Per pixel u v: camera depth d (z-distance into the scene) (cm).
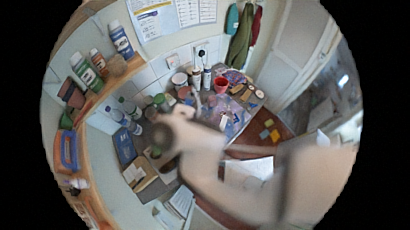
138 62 29.0
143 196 37.4
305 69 65.9
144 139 55.8
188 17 38.3
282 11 41.7
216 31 59.0
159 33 37.0
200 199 100.8
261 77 138.8
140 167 40.9
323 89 150.7
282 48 78.5
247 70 157.3
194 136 17.6
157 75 57.3
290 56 75.6
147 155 50.7
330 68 88.8
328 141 45.2
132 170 39.6
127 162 46.7
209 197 13.2
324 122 84.7
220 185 15.6
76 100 16.4
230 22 51.7
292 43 61.8
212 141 18.7
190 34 49.8
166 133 15.5
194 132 18.0
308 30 32.2
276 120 154.2
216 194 12.8
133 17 21.6
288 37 61.5
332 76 94.0
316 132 55.5
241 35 62.9
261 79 140.8
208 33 56.9
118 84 25.1
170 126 15.9
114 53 28.3
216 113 63.6
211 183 16.4
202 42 60.1
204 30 52.9
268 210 5.0
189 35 50.0
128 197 30.2
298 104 170.7
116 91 42.0
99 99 21.7
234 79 73.4
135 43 33.1
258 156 126.9
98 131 42.2
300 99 178.4
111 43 23.7
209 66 54.5
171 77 67.1
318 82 160.8
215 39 64.7
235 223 73.8
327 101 88.0
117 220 11.2
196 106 66.6
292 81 93.0
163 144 15.3
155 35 36.5
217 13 45.1
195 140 17.5
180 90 63.0
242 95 66.4
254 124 153.0
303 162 5.1
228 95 70.4
